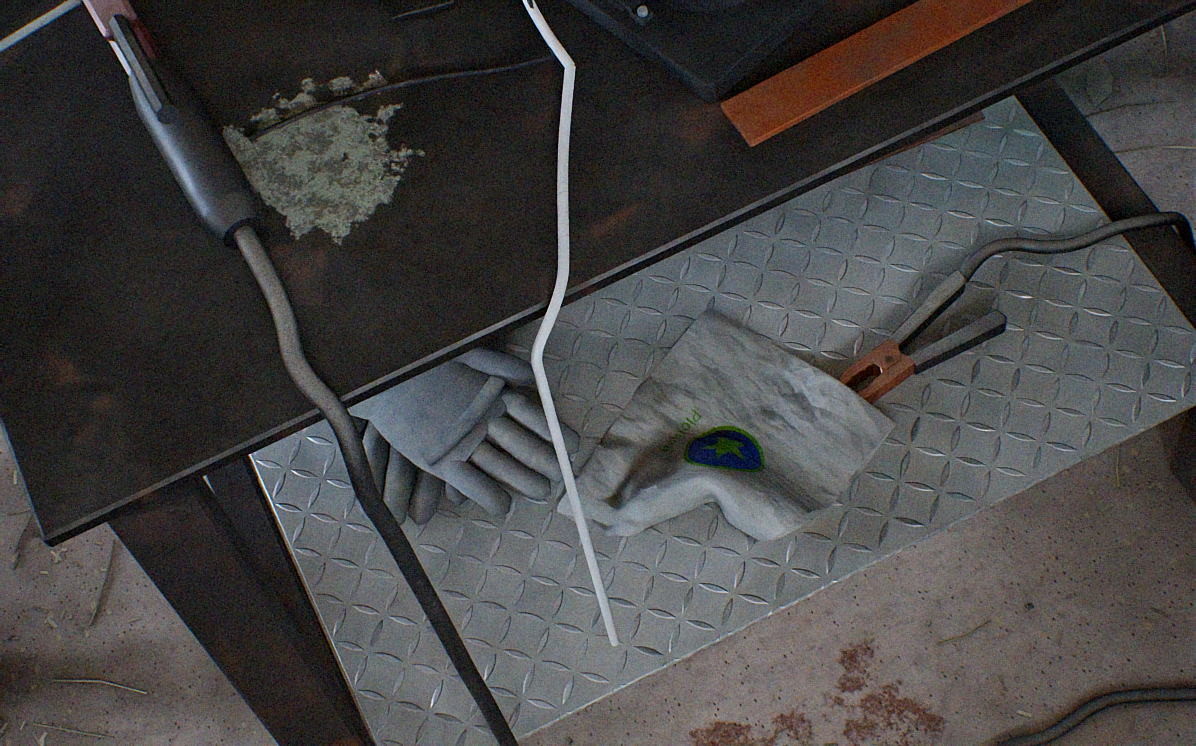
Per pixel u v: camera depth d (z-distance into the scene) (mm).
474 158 1071
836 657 1808
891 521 1611
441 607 1163
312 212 1067
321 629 1657
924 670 1791
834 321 1711
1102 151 1769
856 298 1720
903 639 1808
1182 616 1785
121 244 1073
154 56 1116
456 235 1047
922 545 1852
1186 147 2030
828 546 1608
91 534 1973
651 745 1789
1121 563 1817
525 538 1647
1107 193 1747
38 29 1159
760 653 1819
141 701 1876
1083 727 1746
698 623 1589
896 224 1752
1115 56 2099
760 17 1073
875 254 1739
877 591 1835
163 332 1041
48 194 1097
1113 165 1760
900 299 1714
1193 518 1830
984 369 1669
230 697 1866
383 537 1068
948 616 1814
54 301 1060
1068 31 1062
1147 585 1804
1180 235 1753
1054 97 1805
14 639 1926
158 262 1064
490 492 1619
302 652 1272
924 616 1817
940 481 1623
